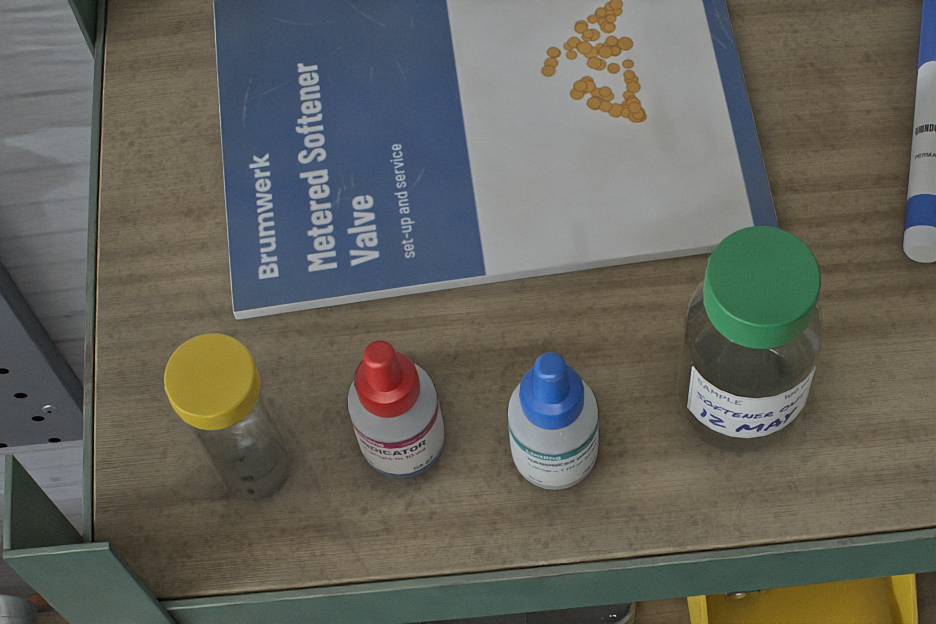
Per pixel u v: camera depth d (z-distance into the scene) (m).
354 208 0.659
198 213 0.668
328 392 0.638
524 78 0.678
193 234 0.664
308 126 0.673
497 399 0.636
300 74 0.682
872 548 0.618
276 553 0.616
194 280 0.657
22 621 1.282
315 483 0.625
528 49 0.684
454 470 0.626
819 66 0.686
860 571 0.643
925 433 0.627
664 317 0.646
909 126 0.675
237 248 0.654
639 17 0.688
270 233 0.656
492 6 0.692
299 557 0.615
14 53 0.758
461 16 0.690
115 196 0.672
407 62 0.683
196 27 0.701
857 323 0.644
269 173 0.665
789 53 0.689
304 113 0.675
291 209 0.659
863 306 0.646
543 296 0.651
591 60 0.681
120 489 0.626
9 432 1.109
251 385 0.549
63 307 0.996
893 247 0.655
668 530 0.616
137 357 0.646
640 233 0.652
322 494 0.624
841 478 0.621
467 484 0.624
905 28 0.692
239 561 0.615
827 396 0.633
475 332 0.646
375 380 0.567
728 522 0.616
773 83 0.683
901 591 0.836
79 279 0.966
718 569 0.623
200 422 0.549
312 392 0.639
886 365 0.637
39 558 0.536
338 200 0.660
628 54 0.682
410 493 0.623
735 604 0.870
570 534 0.616
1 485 1.247
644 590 0.639
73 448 1.195
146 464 0.630
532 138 0.668
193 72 0.692
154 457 0.631
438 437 0.612
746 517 0.617
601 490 0.622
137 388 0.641
